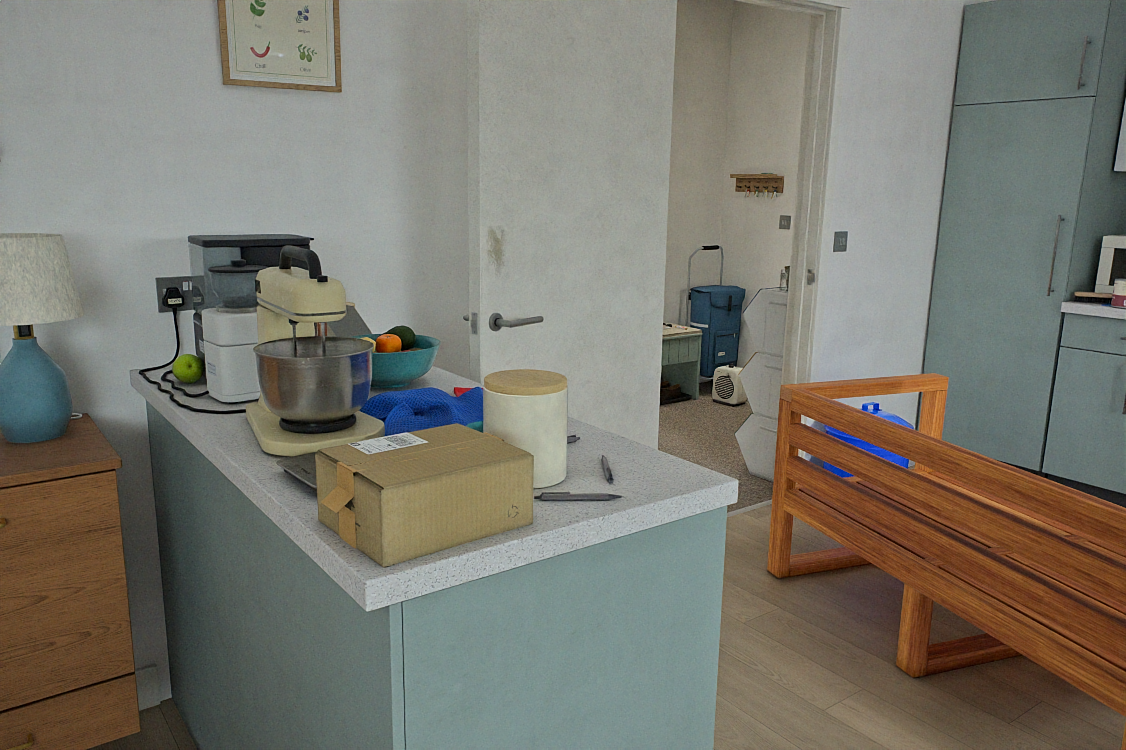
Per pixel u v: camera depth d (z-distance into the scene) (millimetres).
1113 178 3742
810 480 2872
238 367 1805
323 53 2249
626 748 1363
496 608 1156
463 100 2526
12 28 1870
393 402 1727
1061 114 3607
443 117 2498
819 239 3602
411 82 2421
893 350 4086
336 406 1493
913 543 2441
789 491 2998
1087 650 2017
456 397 1786
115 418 2130
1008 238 3836
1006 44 3751
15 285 1730
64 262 1816
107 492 1745
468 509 1132
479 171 2244
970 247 3978
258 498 1351
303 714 1391
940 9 3804
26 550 1679
